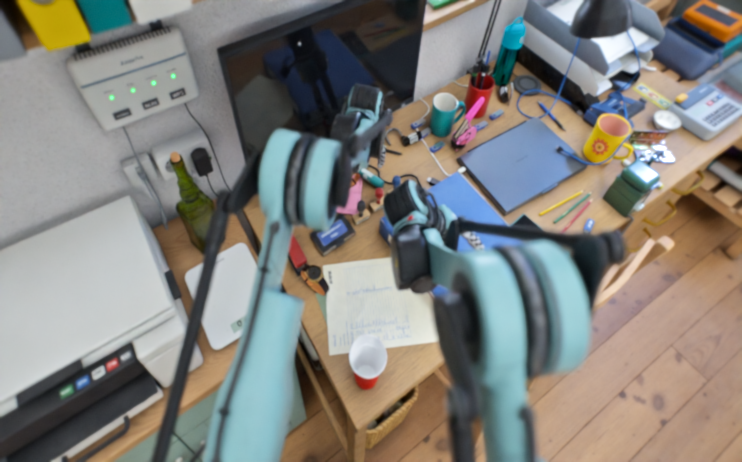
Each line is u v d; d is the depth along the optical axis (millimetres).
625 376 1746
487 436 384
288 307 484
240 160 1261
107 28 582
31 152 936
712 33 1998
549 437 1618
